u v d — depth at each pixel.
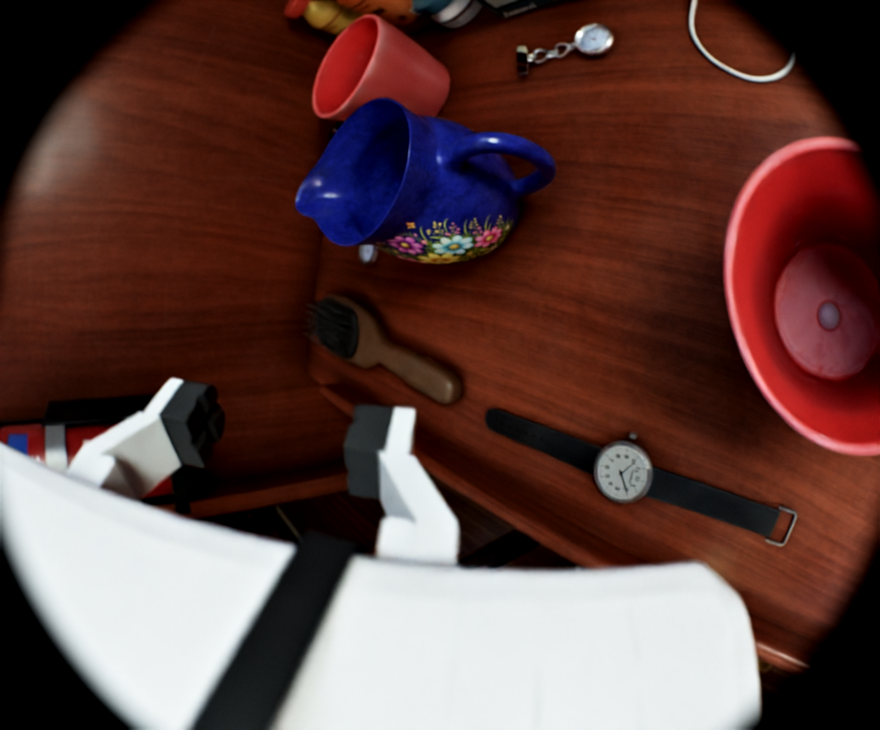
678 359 0.217
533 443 0.291
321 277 0.501
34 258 0.260
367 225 0.286
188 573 0.052
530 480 0.296
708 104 0.180
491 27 0.292
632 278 0.236
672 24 0.180
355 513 1.979
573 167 0.257
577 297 0.264
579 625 0.052
